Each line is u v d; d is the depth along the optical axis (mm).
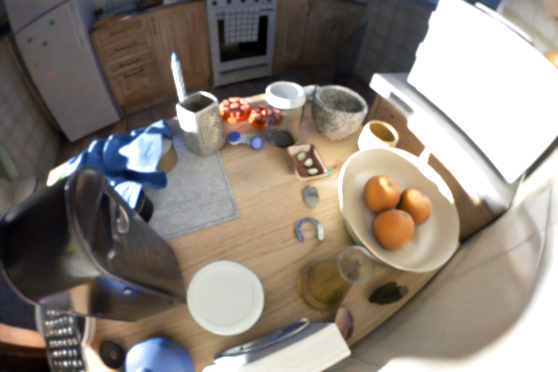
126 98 1510
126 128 1573
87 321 201
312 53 2042
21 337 155
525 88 192
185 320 273
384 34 1708
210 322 171
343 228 377
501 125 273
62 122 1227
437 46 332
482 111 304
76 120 1307
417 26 1346
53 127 1355
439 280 292
